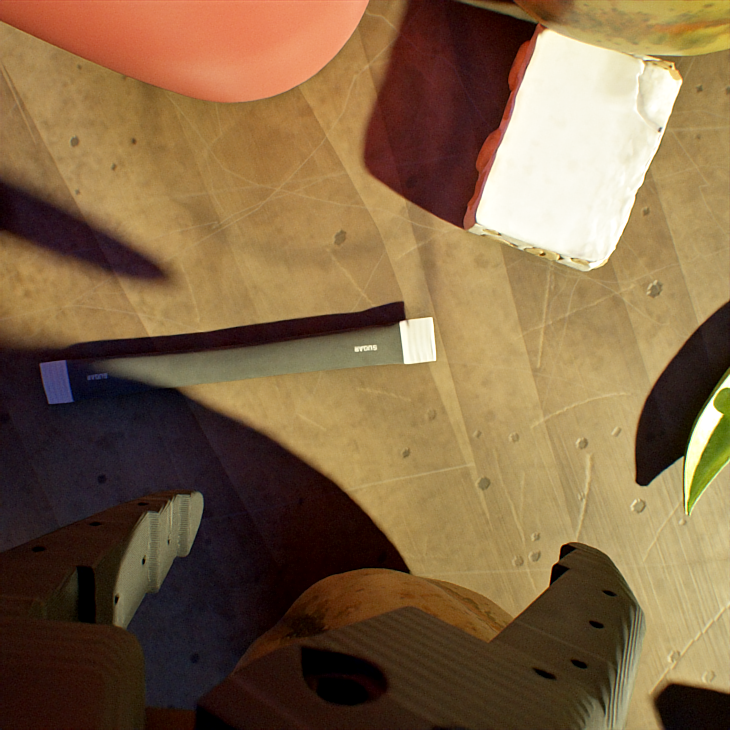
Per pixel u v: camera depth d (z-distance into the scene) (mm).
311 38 119
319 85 156
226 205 162
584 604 76
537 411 164
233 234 163
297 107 157
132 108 160
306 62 135
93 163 162
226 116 159
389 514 170
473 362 163
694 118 152
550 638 67
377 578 135
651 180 154
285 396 167
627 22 107
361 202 159
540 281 159
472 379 164
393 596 124
